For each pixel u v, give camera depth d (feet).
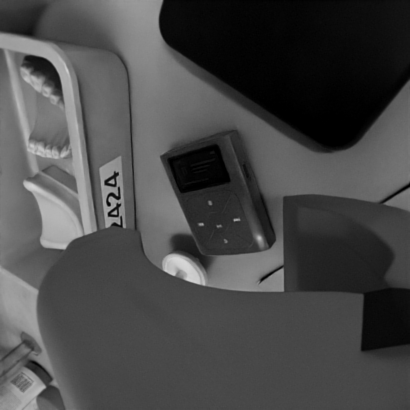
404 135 0.470
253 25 0.464
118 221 0.746
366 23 0.401
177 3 0.502
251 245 0.632
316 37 0.433
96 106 0.582
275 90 0.488
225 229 0.642
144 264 0.246
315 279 0.362
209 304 0.194
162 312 0.191
